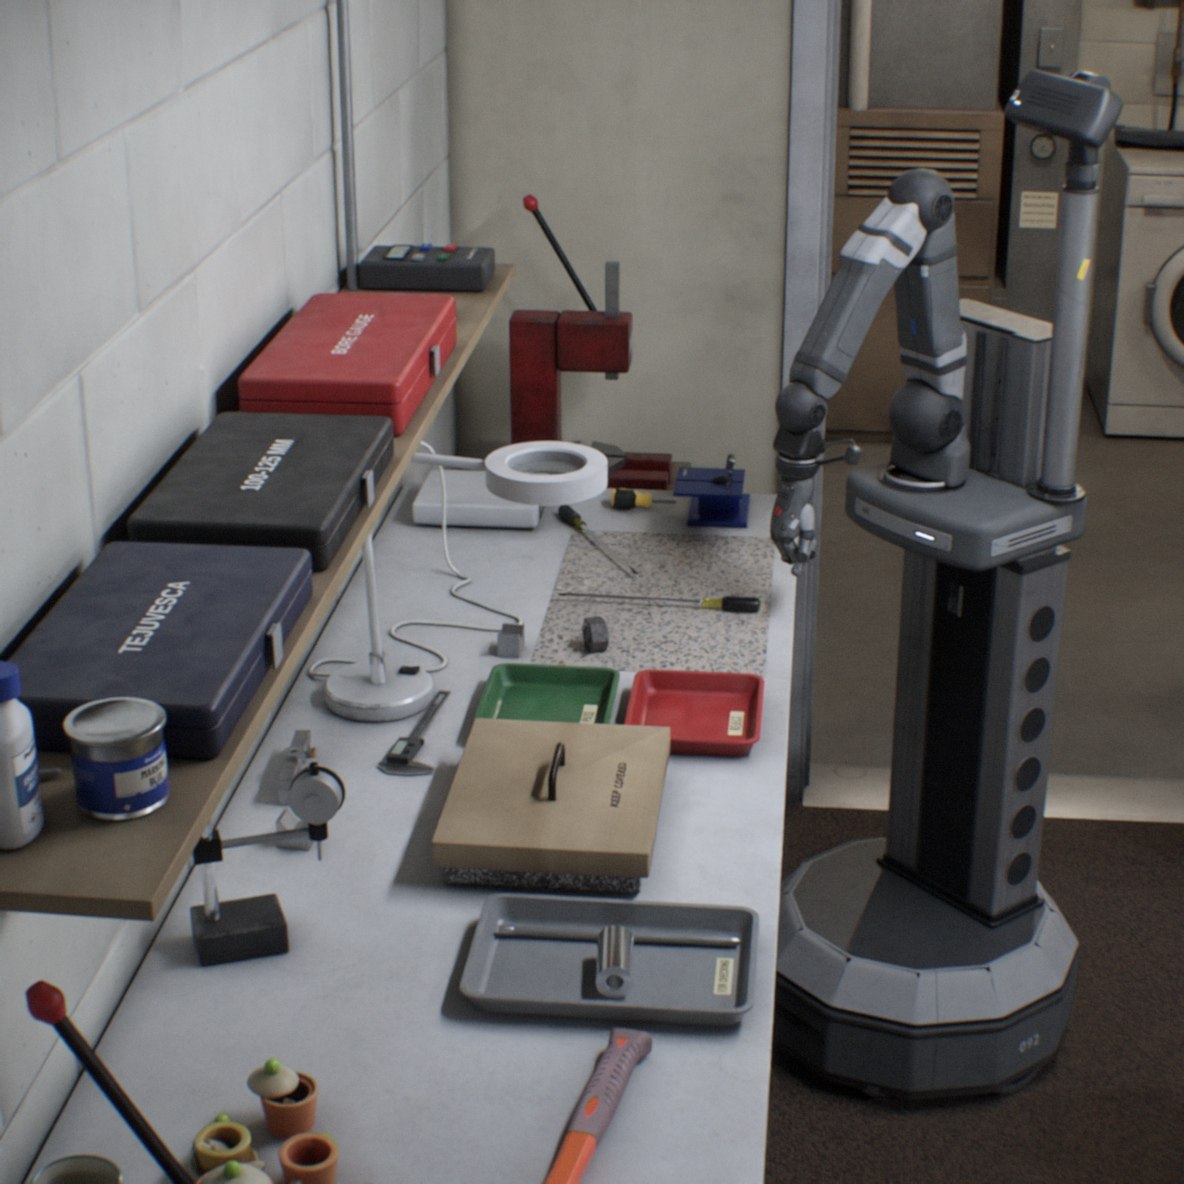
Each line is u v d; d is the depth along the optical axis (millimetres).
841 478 6344
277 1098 2020
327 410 2491
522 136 3995
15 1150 1928
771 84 3907
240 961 2290
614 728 2670
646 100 3943
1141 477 6356
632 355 4143
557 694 2904
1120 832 4353
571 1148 1953
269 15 2673
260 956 2295
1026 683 3396
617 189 4016
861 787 4536
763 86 3910
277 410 2498
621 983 2222
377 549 3406
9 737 1566
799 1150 3395
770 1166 3357
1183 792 4505
